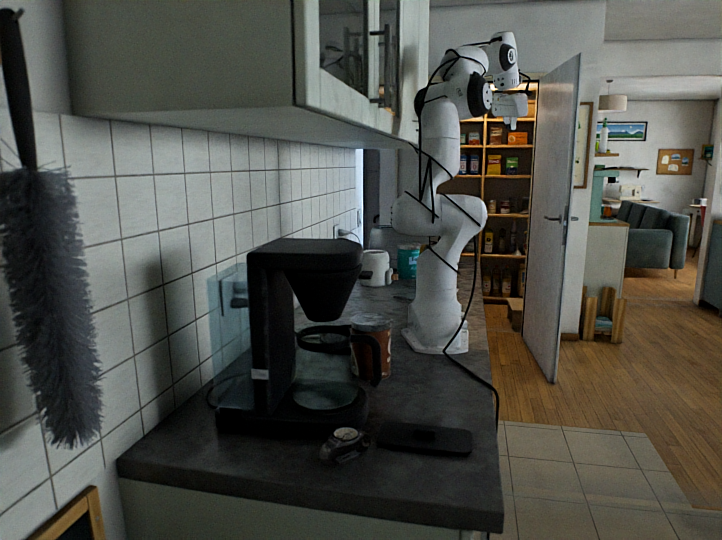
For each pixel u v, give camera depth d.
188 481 0.775
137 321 0.833
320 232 1.872
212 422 0.910
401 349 1.269
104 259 0.749
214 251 1.084
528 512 1.963
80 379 0.573
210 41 0.617
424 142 1.263
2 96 0.574
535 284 3.544
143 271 0.844
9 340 0.591
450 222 1.263
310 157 1.715
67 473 0.688
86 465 0.725
